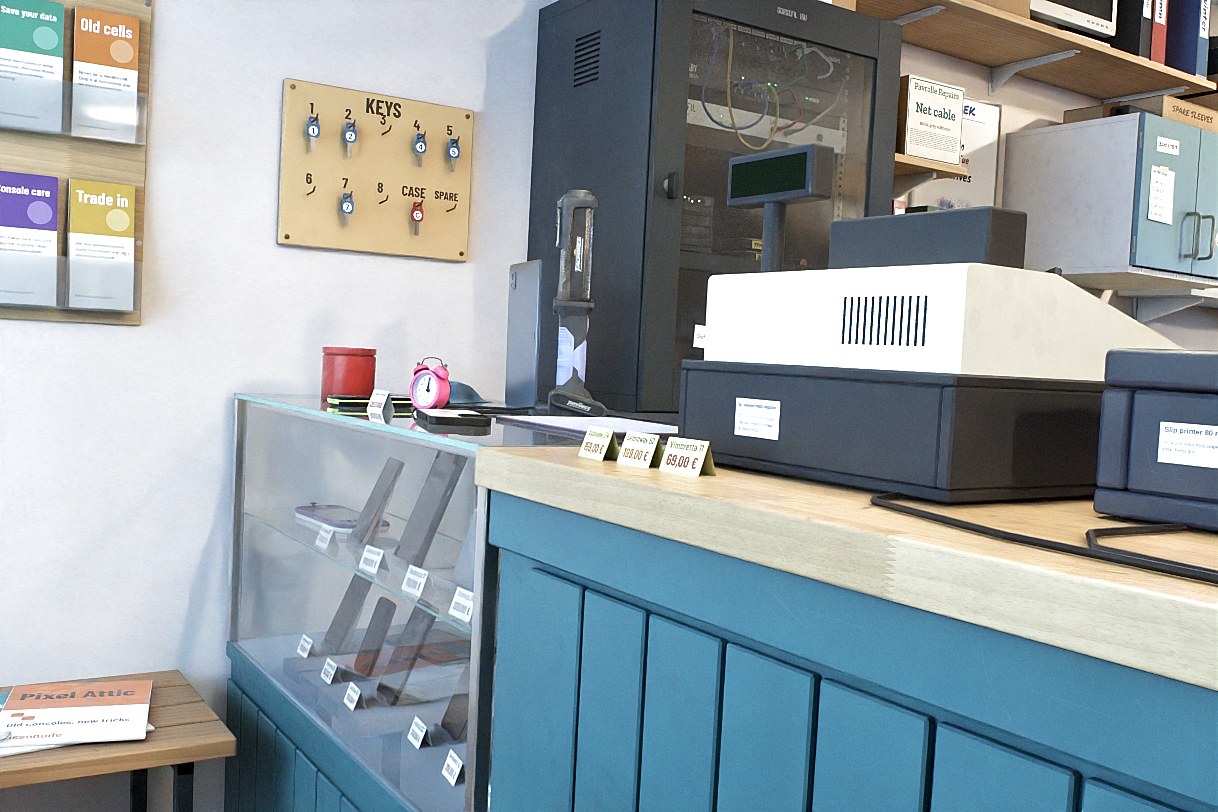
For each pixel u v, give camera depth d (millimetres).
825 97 2262
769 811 795
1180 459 765
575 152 2160
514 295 1968
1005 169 3115
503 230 2285
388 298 2160
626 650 949
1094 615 562
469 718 1194
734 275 1081
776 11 2069
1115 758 566
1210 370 749
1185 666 522
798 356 1000
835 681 750
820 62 2248
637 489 902
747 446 1026
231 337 2003
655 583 904
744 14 2029
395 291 2167
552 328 2223
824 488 921
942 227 923
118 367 1903
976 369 860
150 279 1921
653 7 1948
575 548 1007
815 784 757
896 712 698
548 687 1057
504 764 1147
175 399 1958
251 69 1988
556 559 1034
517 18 2268
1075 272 2927
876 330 923
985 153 3057
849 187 2323
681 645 885
